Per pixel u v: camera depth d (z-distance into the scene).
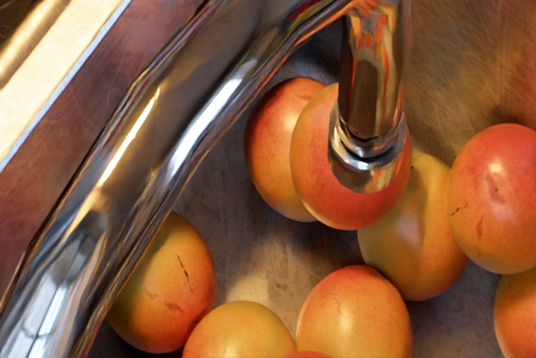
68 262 0.322
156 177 0.327
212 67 0.334
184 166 0.331
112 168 0.326
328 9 0.365
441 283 0.952
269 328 0.916
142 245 0.330
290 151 0.917
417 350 0.982
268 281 0.999
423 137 1.023
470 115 0.966
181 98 0.329
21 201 0.841
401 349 0.919
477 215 0.888
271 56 0.346
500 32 0.888
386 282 0.935
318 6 0.359
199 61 0.334
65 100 0.831
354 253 1.007
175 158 0.328
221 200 1.020
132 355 0.980
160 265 0.923
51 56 0.829
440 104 0.982
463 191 0.895
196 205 1.019
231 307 0.926
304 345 0.925
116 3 0.841
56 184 0.869
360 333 0.907
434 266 0.941
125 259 0.327
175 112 0.328
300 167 0.902
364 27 0.426
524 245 0.889
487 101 0.942
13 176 0.819
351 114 0.478
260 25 0.343
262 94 1.048
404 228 0.934
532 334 0.916
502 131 0.899
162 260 0.924
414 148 1.031
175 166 0.329
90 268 0.323
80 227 0.323
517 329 0.923
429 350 0.982
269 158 0.960
